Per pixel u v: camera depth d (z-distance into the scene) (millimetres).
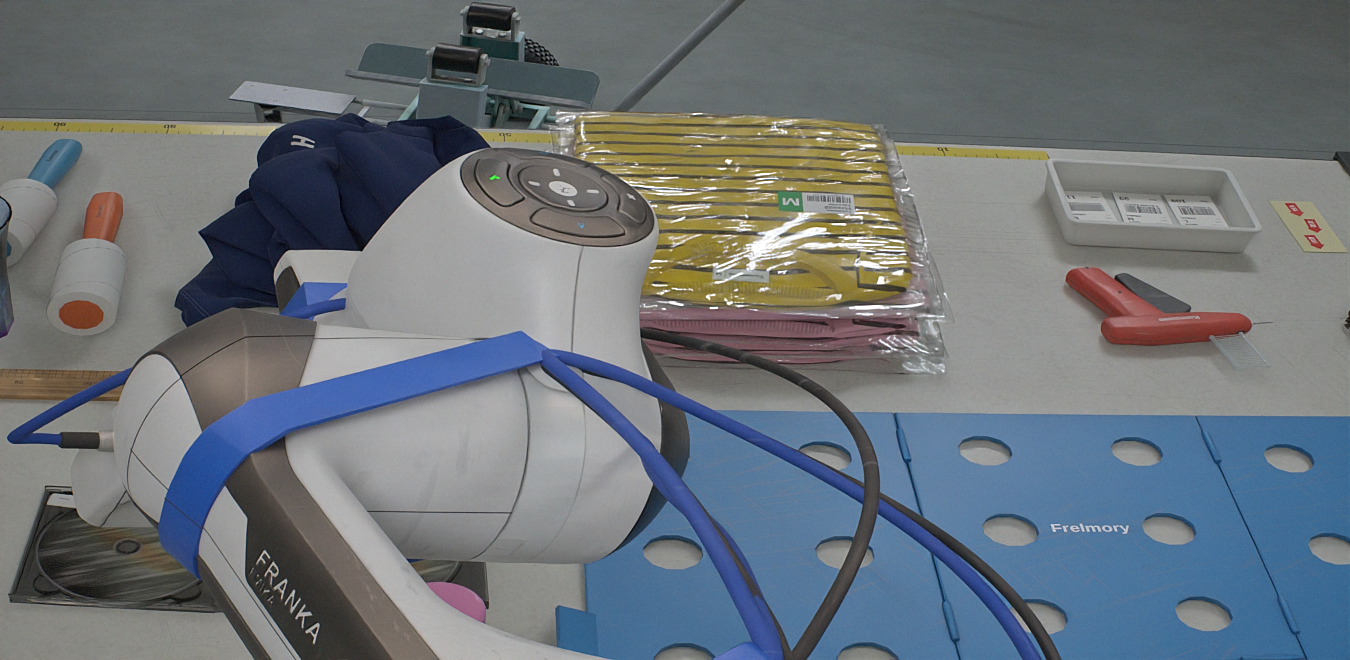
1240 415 1504
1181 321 1571
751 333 1482
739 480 1366
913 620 1257
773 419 1431
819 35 3725
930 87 3579
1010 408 1483
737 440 1405
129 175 1650
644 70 3525
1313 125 3615
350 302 685
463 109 2947
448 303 650
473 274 638
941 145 1836
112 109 3224
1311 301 1661
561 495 612
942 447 1421
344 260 784
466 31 3089
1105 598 1293
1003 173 1801
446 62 2903
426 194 651
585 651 1198
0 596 1195
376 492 582
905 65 3649
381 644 477
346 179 1523
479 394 604
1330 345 1603
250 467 540
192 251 1558
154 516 581
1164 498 1393
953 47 3740
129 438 582
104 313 1417
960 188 1768
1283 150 3511
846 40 3718
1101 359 1552
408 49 3097
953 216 1724
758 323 1489
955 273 1642
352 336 606
